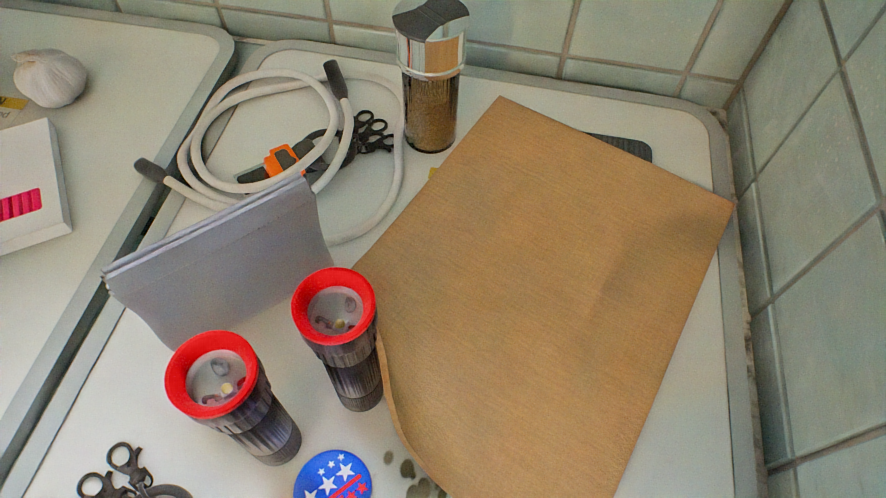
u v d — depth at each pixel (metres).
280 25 0.526
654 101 0.494
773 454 0.340
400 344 0.350
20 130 0.438
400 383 0.323
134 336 0.364
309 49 0.515
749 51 0.461
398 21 0.364
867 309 0.280
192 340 0.236
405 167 0.447
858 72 0.320
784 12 0.431
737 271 0.403
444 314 0.371
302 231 0.329
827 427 0.294
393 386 0.309
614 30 0.468
